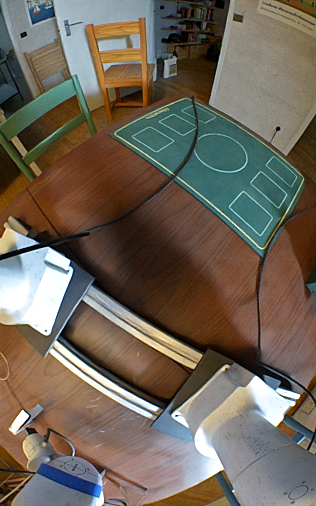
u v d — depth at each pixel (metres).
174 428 0.213
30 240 0.234
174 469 0.194
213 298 0.322
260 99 1.072
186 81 1.865
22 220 0.366
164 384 0.272
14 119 0.400
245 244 0.356
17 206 0.378
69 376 0.269
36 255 0.227
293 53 0.531
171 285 0.329
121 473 0.184
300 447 0.059
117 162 0.415
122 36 0.962
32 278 0.217
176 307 0.317
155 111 0.485
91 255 0.344
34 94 1.504
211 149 0.432
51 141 0.583
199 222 0.368
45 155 1.384
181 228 0.364
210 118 0.481
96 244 0.351
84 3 0.439
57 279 0.258
